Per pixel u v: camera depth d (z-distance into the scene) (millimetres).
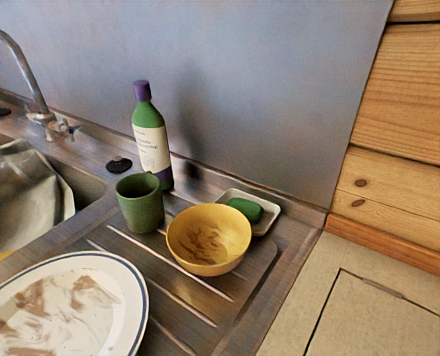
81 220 590
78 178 763
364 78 392
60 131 810
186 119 621
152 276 488
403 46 359
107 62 673
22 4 740
